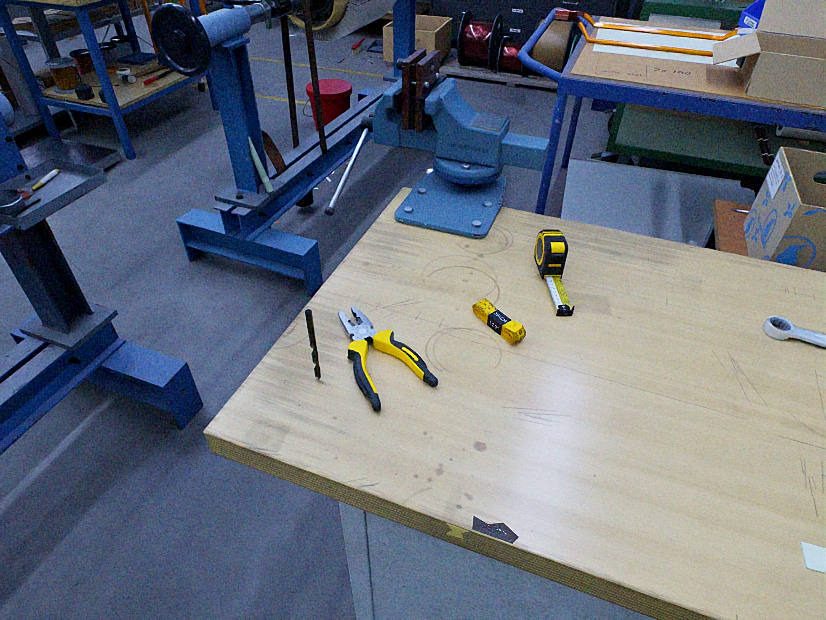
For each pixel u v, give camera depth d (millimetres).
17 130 3129
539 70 1562
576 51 1700
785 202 1048
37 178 1299
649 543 575
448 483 627
